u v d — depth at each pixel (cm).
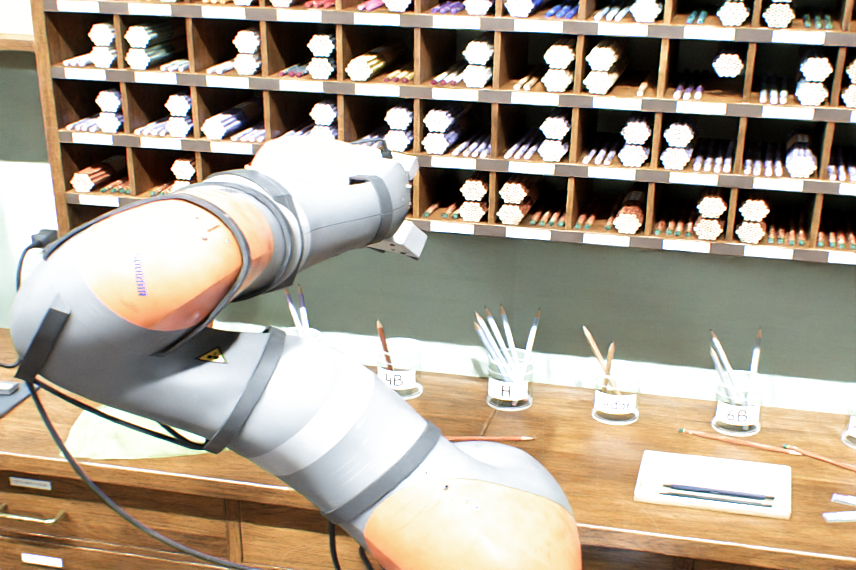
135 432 181.1
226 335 112.2
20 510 185.3
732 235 166.7
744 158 167.8
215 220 102.3
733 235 166.7
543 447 180.4
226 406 107.0
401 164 140.2
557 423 187.8
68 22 178.3
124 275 98.6
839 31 149.6
